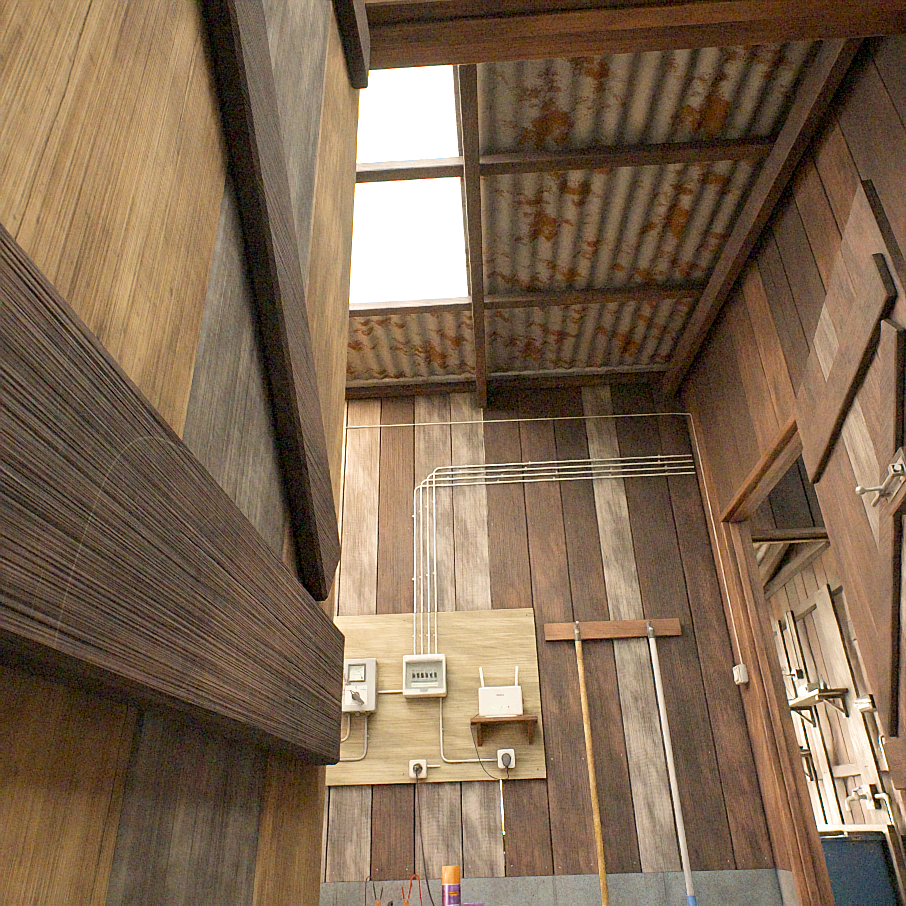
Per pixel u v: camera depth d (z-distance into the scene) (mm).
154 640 256
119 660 232
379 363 3384
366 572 3187
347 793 2785
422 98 1976
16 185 223
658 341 3276
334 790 2792
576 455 3395
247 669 352
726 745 2791
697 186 2329
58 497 203
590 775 2708
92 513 220
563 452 3406
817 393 1888
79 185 259
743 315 2644
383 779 2785
